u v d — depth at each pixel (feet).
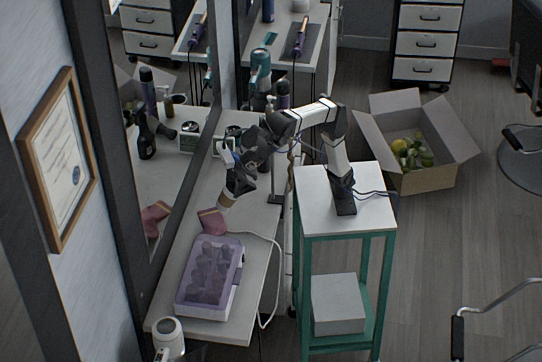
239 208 8.903
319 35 11.587
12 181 4.649
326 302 10.099
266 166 9.258
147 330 7.740
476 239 12.299
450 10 13.800
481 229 12.458
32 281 5.082
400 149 13.586
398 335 10.964
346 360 10.669
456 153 12.993
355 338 10.073
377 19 15.855
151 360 8.152
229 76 10.945
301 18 11.951
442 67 14.637
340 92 15.235
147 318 7.768
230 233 8.615
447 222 12.584
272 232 8.617
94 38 5.661
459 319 9.983
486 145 13.991
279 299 10.639
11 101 4.715
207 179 9.274
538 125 13.271
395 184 13.152
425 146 13.977
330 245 12.247
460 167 13.563
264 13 11.749
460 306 11.326
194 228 8.679
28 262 4.991
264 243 8.497
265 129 7.293
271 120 7.264
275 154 9.594
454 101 14.969
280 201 8.949
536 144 13.788
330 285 10.308
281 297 10.611
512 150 13.745
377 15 15.792
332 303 10.086
